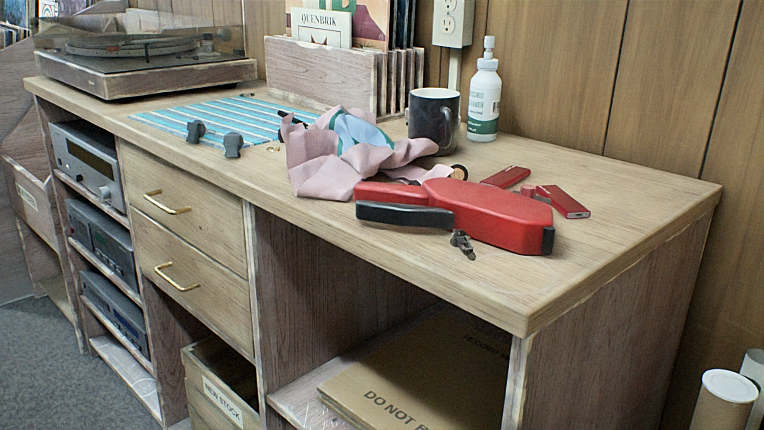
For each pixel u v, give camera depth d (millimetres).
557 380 638
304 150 839
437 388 986
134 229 1247
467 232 667
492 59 998
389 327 1202
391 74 1131
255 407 1530
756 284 859
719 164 852
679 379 984
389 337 1174
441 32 1101
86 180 1429
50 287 2091
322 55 1182
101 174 1339
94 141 1391
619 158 957
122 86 1222
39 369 1780
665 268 788
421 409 939
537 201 669
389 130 1096
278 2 1486
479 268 607
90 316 1794
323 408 985
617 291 686
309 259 990
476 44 1096
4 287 2088
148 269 1250
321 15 1175
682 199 797
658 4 854
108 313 1599
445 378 1010
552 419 662
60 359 1826
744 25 785
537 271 603
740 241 859
